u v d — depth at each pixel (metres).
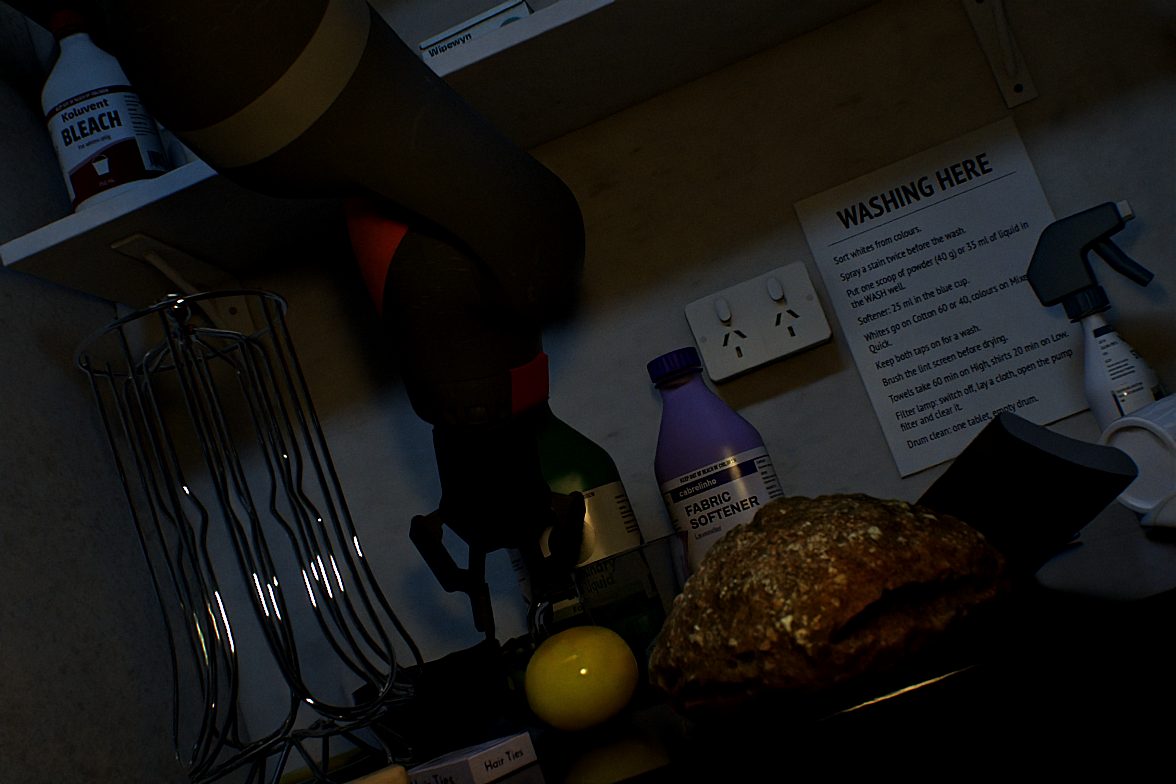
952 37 1.154
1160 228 1.109
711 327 1.135
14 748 0.878
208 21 0.632
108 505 1.117
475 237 0.771
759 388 1.157
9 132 1.194
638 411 1.174
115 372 0.930
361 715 0.794
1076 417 1.108
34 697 0.920
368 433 1.217
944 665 0.537
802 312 1.122
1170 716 0.930
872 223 1.149
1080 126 1.128
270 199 1.103
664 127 1.193
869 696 0.532
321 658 1.206
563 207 0.822
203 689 0.893
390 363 1.219
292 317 1.241
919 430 1.127
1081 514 0.686
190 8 0.622
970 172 1.138
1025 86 1.134
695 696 0.624
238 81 0.665
